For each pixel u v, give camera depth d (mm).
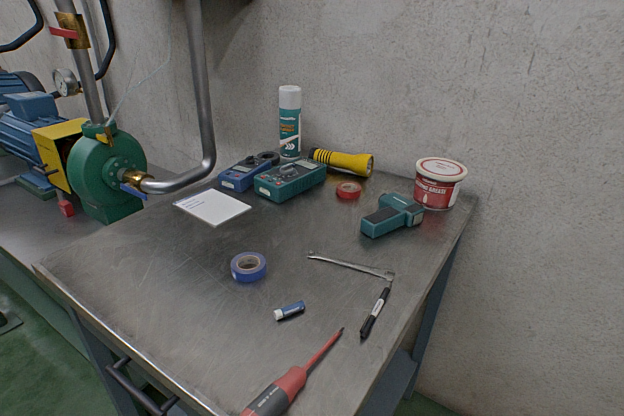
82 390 1323
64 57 1745
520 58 740
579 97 713
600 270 832
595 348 920
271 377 465
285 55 1053
